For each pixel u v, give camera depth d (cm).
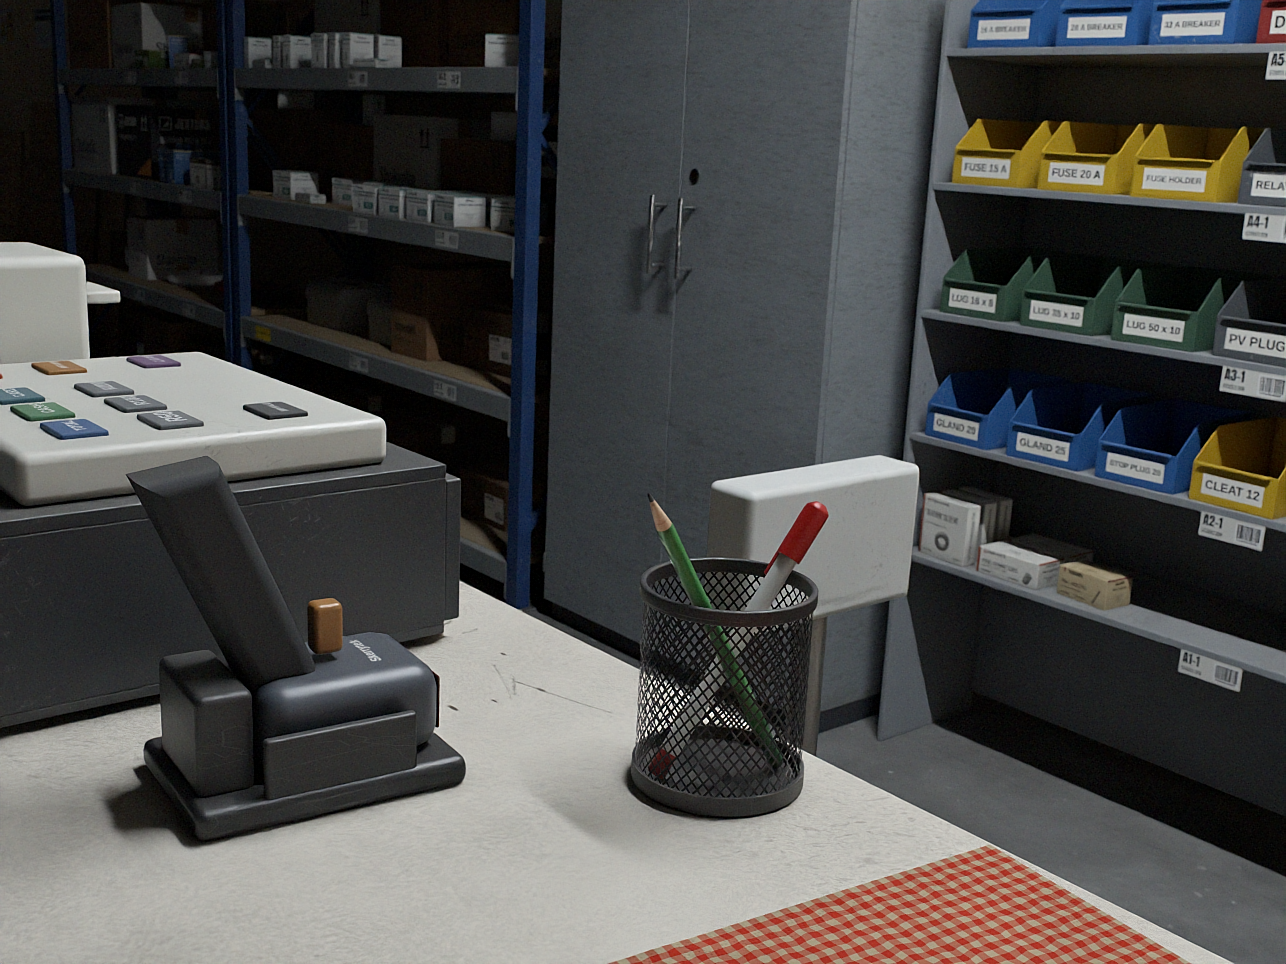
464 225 371.4
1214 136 249.9
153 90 641.7
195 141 540.5
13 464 67.6
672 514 316.5
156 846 58.9
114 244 596.6
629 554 330.4
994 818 265.6
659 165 305.5
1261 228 221.0
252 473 75.0
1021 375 287.7
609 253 322.5
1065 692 294.8
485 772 67.1
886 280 281.7
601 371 330.1
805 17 268.2
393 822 61.9
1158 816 269.6
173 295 520.8
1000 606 305.0
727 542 120.6
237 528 59.9
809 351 277.9
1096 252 276.7
